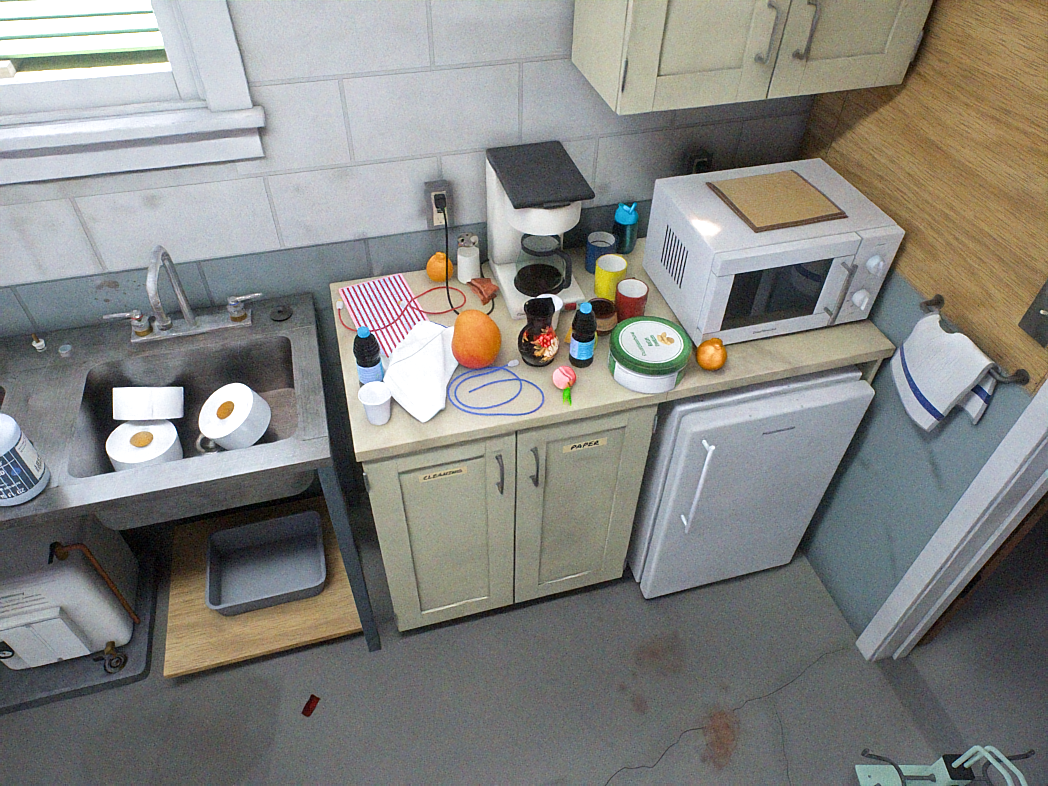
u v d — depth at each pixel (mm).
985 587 2315
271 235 1781
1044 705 2053
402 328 1779
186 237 1726
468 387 1641
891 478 1908
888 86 1680
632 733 1978
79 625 1963
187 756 1920
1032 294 1420
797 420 1764
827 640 2178
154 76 1507
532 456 1689
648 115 1836
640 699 2044
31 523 1418
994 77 1417
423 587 1964
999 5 1381
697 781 1896
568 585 2160
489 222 1868
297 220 1773
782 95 1528
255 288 1870
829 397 1756
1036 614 2251
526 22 1599
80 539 1897
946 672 2115
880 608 2026
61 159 1521
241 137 1589
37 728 1965
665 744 1959
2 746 1932
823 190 1759
